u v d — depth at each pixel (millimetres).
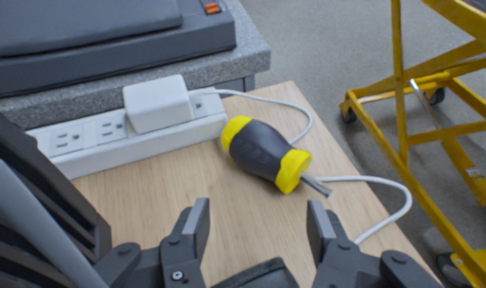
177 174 302
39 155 175
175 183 295
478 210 1047
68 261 63
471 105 1190
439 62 793
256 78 1537
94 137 299
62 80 383
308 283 234
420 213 1044
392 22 917
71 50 365
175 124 301
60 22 365
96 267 117
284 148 264
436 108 1341
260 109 354
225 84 448
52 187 183
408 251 246
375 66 1543
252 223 265
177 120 297
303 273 238
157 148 309
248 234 259
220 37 407
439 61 793
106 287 79
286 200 277
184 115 295
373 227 255
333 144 316
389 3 1907
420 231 1007
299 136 320
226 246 254
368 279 120
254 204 276
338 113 1353
